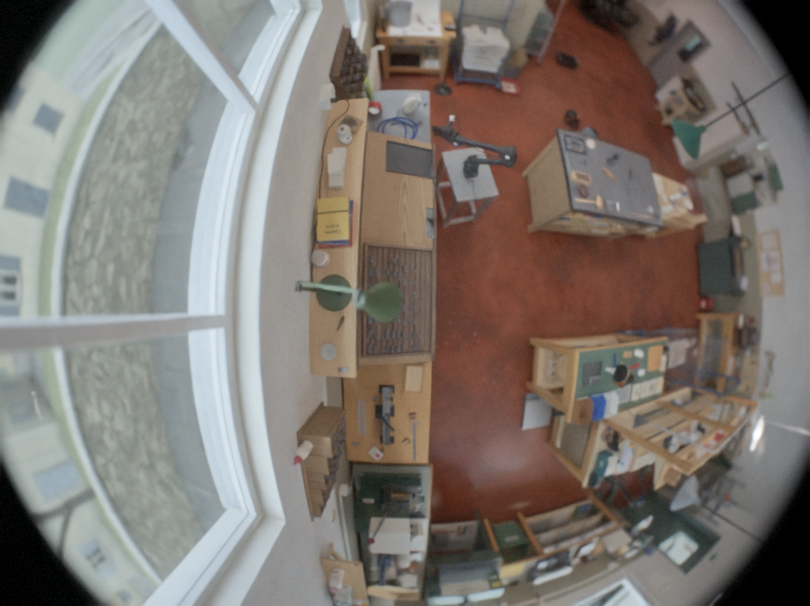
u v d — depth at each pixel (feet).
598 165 5.865
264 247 2.289
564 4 9.797
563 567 4.746
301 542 2.267
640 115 9.195
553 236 8.736
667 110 8.564
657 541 4.304
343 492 4.498
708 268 7.847
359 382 5.384
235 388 2.119
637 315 8.601
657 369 5.565
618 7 8.264
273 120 2.293
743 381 5.119
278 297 2.623
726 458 4.494
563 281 8.653
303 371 3.284
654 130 9.162
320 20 2.511
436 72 8.645
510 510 8.148
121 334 0.915
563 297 8.623
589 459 5.653
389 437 5.174
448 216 7.525
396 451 5.302
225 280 2.061
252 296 2.196
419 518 5.142
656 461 3.178
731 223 5.989
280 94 2.314
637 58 9.602
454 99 9.015
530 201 8.798
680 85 6.691
